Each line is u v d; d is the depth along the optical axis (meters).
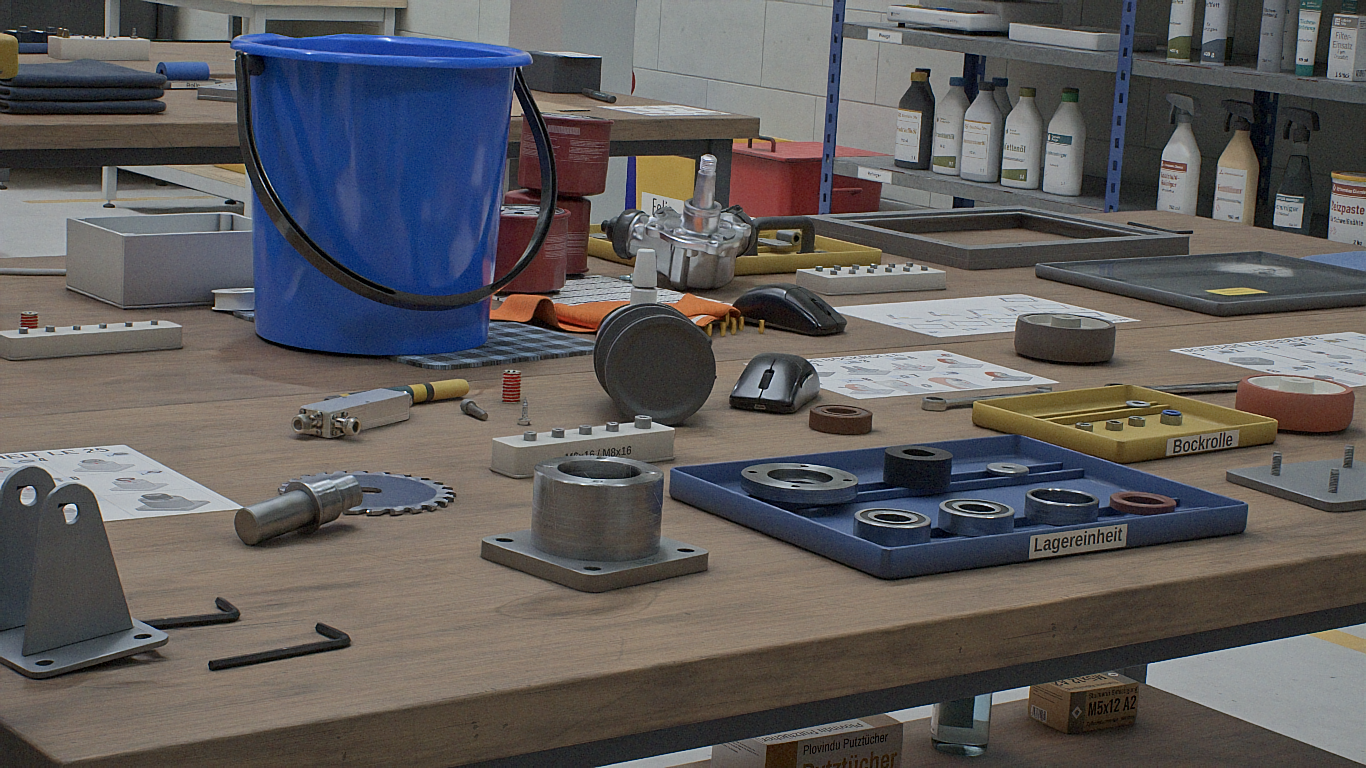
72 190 10.339
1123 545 1.850
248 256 2.632
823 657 1.596
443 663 1.497
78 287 2.637
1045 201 6.132
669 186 7.418
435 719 1.433
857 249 3.171
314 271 2.374
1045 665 1.782
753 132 5.026
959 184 6.356
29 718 1.363
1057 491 1.907
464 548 1.750
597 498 1.682
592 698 1.495
